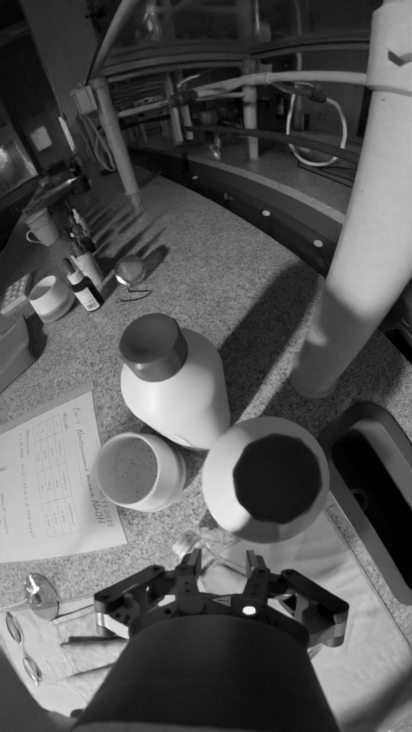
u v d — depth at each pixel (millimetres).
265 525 93
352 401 254
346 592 153
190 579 101
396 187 65
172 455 216
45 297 335
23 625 141
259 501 75
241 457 85
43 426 286
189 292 371
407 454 209
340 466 318
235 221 474
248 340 313
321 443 235
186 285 380
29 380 331
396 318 417
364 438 274
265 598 92
